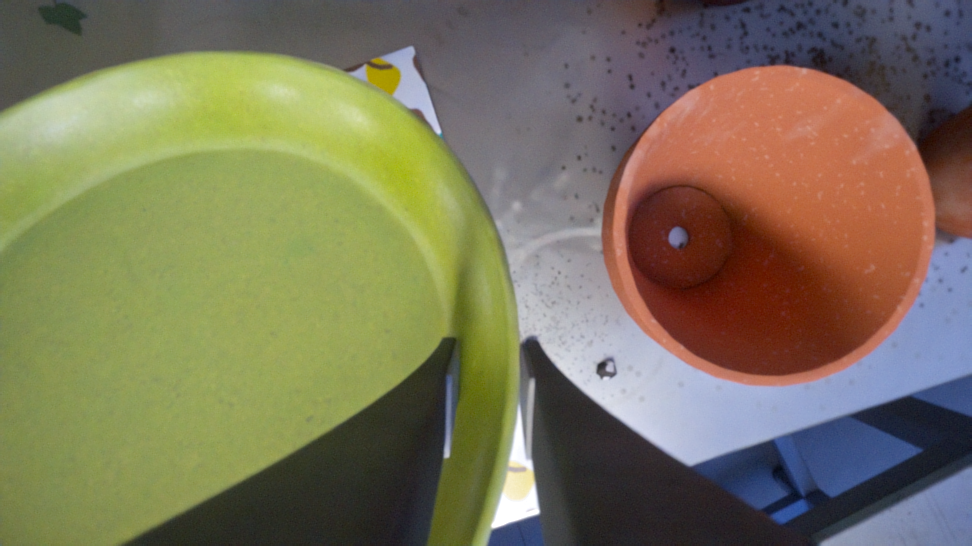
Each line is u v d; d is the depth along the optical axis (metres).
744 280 0.306
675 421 0.340
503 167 0.336
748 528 0.054
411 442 0.072
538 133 0.335
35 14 0.335
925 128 0.333
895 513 0.499
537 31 0.333
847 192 0.248
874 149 0.227
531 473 0.339
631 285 0.220
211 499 0.056
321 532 0.050
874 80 0.332
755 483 1.230
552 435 0.079
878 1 0.331
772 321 0.264
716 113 0.240
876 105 0.217
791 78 0.217
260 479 0.060
